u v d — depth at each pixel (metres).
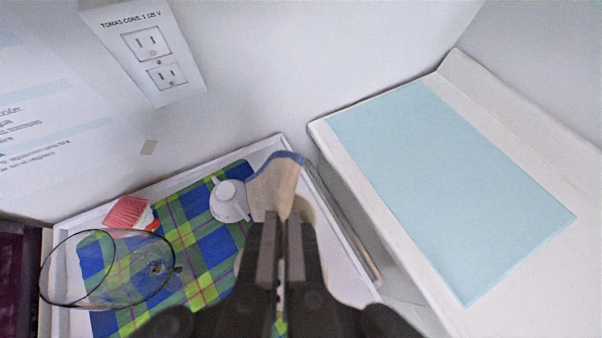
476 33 0.532
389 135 0.508
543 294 0.355
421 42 0.504
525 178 0.460
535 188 0.449
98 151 0.328
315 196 0.421
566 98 0.441
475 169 0.468
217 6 0.251
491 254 0.384
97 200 0.412
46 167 0.308
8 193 0.310
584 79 0.410
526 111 0.480
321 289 0.061
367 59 0.459
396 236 0.396
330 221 0.398
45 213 0.377
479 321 0.336
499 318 0.338
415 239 0.394
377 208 0.421
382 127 0.520
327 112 0.554
